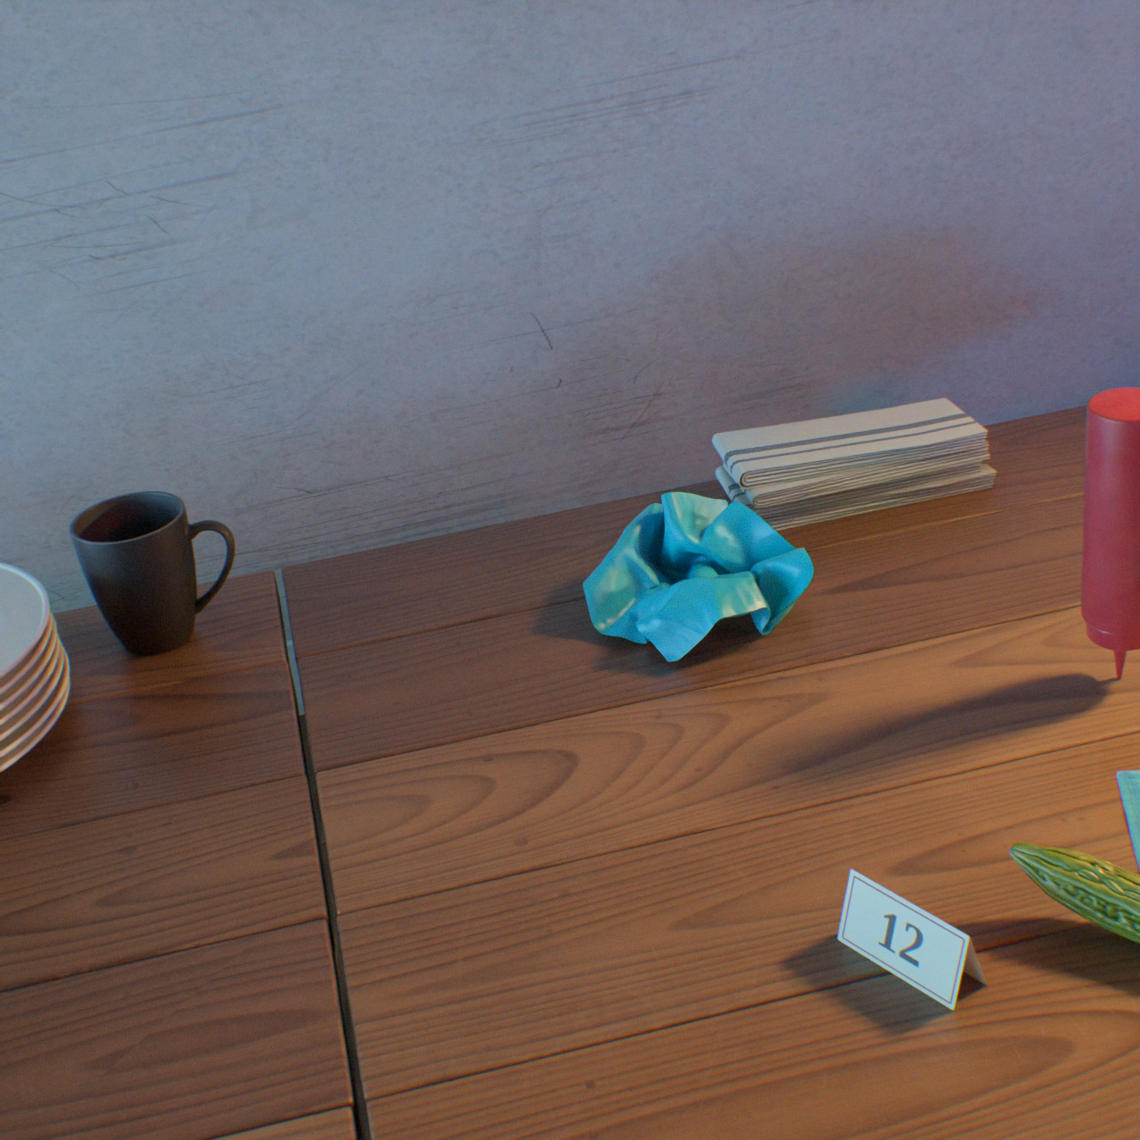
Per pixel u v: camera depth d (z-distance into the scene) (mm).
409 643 1371
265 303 2446
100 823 1205
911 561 1393
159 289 2406
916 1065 923
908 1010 959
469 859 1122
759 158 2504
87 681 1378
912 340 2684
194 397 2485
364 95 2349
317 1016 1010
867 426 1506
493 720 1261
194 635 1423
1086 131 2591
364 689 1319
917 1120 891
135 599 1361
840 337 2656
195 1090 969
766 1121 902
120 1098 970
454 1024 991
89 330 2411
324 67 2322
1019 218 2631
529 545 1493
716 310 2594
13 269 2353
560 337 2561
